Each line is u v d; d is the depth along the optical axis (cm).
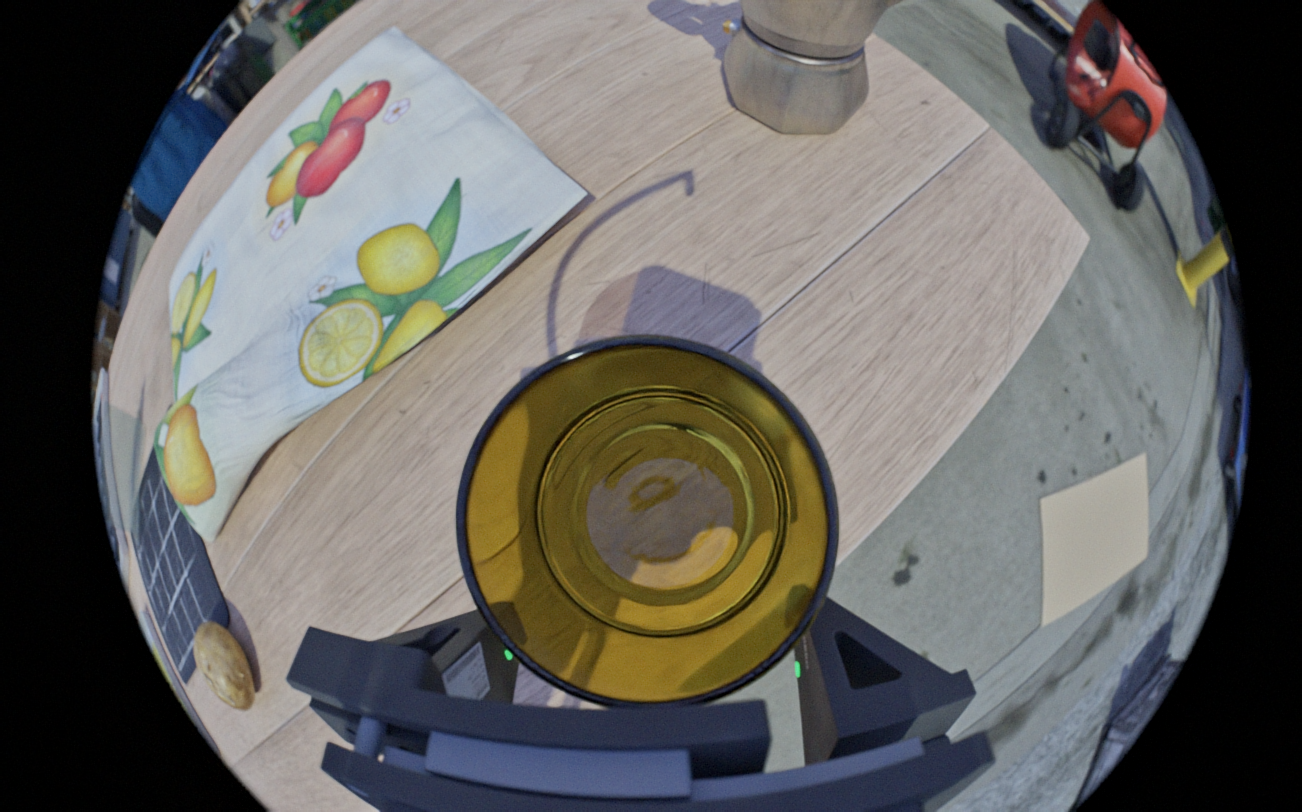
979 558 89.8
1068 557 86.4
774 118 26.4
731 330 25.8
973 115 28.4
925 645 86.8
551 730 6.0
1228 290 95.6
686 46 30.5
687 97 29.3
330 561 24.2
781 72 23.3
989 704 81.1
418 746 6.3
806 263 26.3
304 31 122.1
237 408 20.2
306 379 21.8
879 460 24.0
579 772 5.5
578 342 26.1
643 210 27.5
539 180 25.8
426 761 5.3
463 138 28.6
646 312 26.2
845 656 10.3
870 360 25.0
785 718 85.7
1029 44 124.6
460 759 5.5
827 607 11.0
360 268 26.9
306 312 24.7
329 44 36.7
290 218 29.3
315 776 20.3
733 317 25.9
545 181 25.6
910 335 25.2
